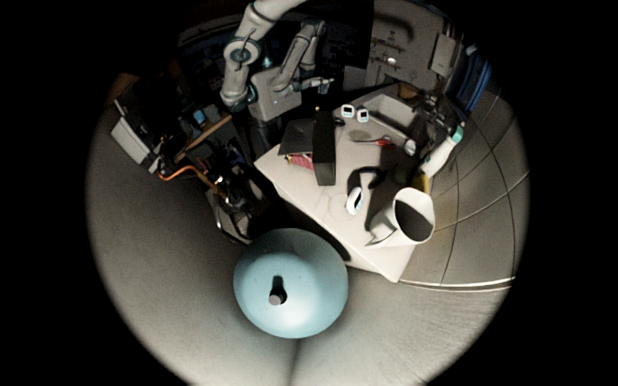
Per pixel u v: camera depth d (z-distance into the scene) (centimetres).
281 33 343.0
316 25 22.2
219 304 25.7
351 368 8.4
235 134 97.7
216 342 11.8
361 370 6.7
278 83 38.2
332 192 37.9
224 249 61.0
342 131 51.8
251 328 25.6
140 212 18.1
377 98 78.0
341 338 20.6
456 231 14.7
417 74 93.5
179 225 37.5
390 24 49.9
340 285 29.0
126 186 13.9
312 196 37.6
